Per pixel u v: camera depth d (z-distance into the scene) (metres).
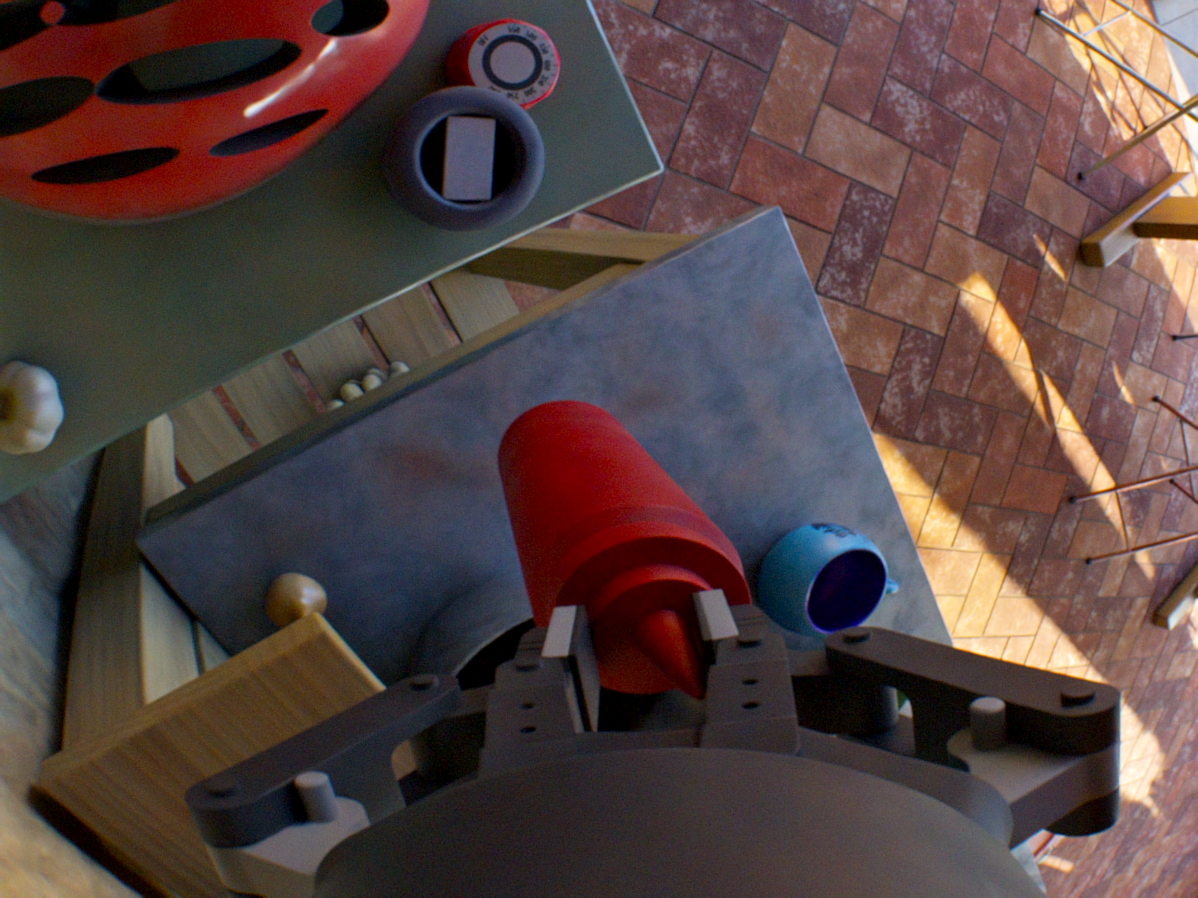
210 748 0.288
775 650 0.148
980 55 2.104
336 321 0.456
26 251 0.355
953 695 0.123
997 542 2.332
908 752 0.134
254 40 0.412
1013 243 2.232
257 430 1.021
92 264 0.376
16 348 0.355
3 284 0.349
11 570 0.396
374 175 0.459
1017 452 2.336
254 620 0.496
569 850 0.051
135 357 0.393
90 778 0.256
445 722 0.135
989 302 2.198
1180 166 2.706
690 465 0.679
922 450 2.114
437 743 0.134
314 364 1.059
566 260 0.870
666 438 0.665
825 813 0.058
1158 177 2.627
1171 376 2.790
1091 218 2.426
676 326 0.661
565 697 0.123
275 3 0.302
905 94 1.971
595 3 1.527
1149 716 3.127
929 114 2.020
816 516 0.758
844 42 1.858
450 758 0.134
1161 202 2.501
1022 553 2.409
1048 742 0.108
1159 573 2.938
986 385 2.225
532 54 0.478
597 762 0.065
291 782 0.100
